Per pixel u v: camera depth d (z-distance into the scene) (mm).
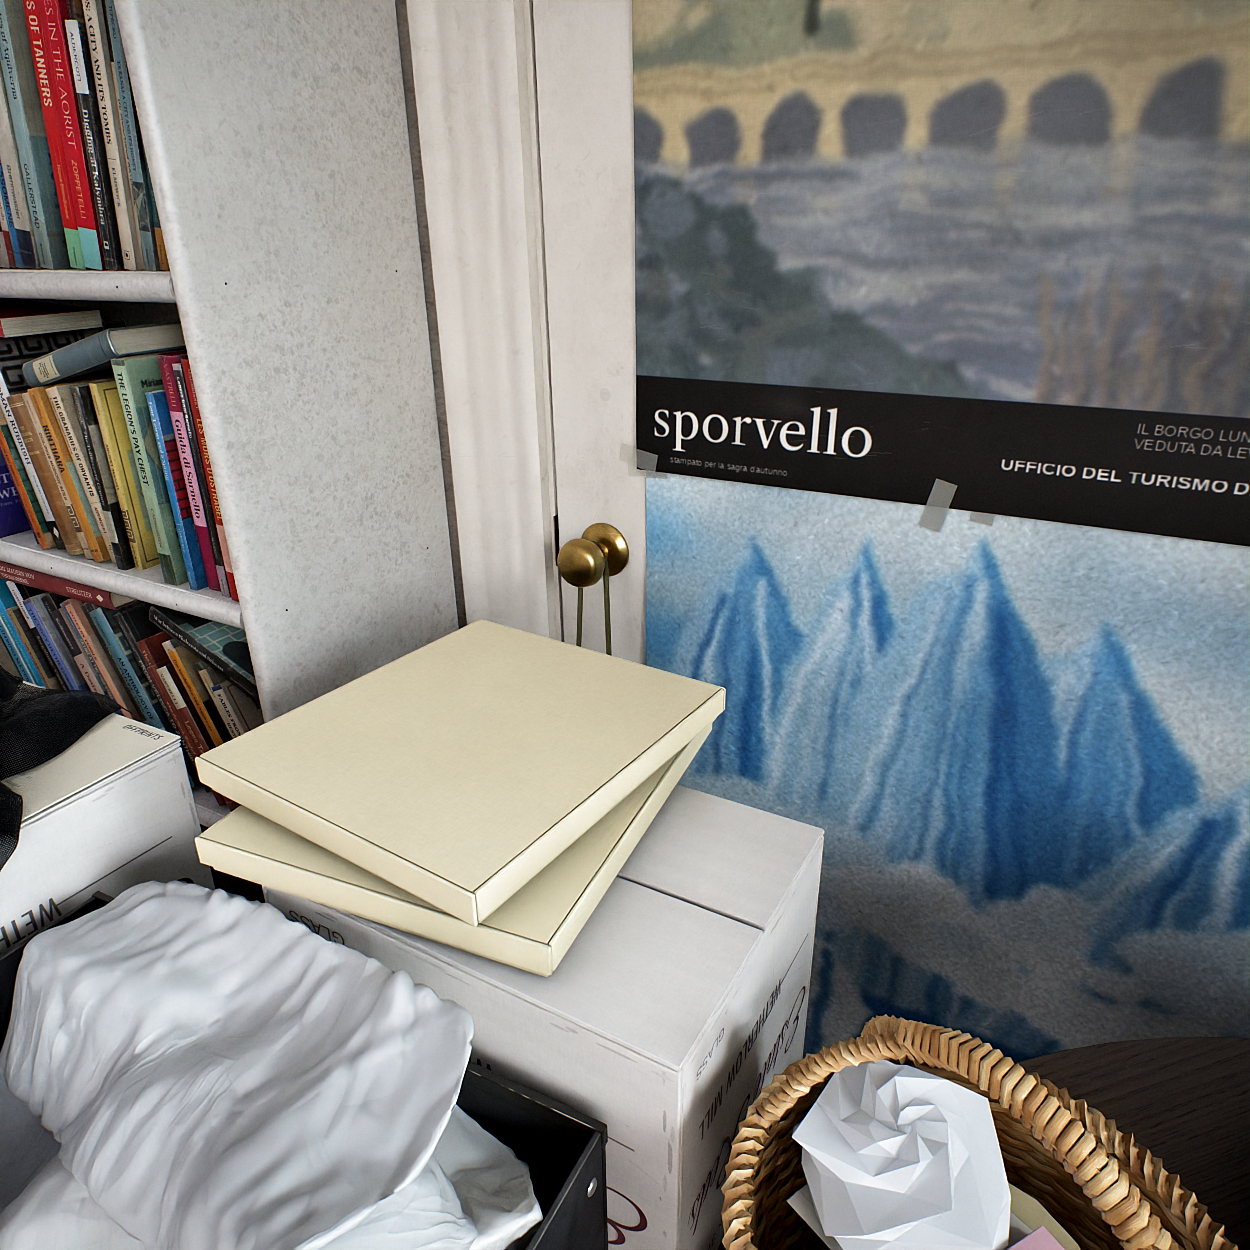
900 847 936
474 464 1023
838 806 956
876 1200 373
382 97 861
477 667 688
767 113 744
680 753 620
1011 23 640
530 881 498
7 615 1135
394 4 853
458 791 534
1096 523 732
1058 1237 390
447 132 886
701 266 819
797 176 750
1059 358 703
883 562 837
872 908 983
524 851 481
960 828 892
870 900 981
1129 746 783
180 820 704
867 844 955
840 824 963
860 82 701
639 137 805
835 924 1018
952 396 753
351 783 543
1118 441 704
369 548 961
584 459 965
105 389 889
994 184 681
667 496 927
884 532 826
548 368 948
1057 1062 601
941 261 719
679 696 641
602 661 695
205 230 732
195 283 733
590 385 928
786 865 549
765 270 792
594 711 622
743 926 501
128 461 923
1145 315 665
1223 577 703
